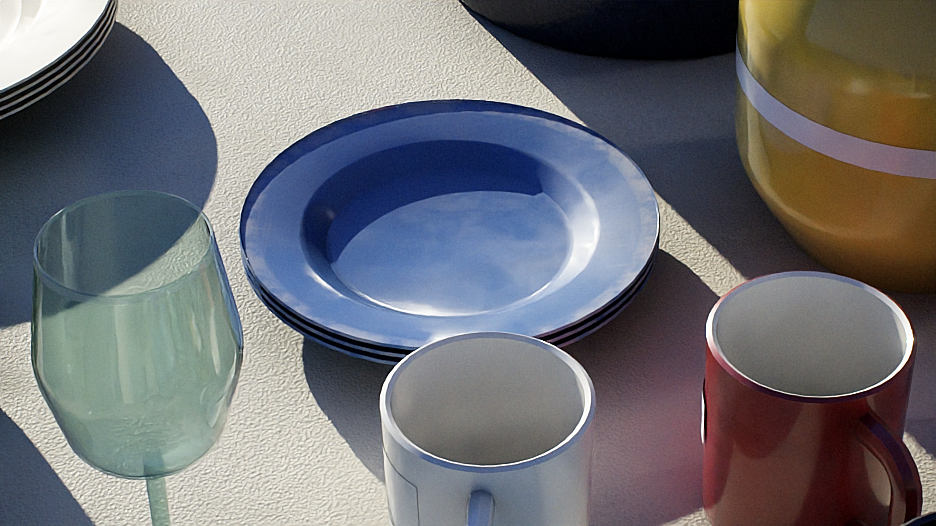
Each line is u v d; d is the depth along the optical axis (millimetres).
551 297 1084
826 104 1051
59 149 1231
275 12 1335
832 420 923
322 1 1343
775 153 1094
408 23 1323
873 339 981
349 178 1168
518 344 952
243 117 1251
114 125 1248
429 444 974
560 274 1113
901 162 1048
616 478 1025
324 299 1084
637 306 1119
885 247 1081
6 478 1032
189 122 1249
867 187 1064
